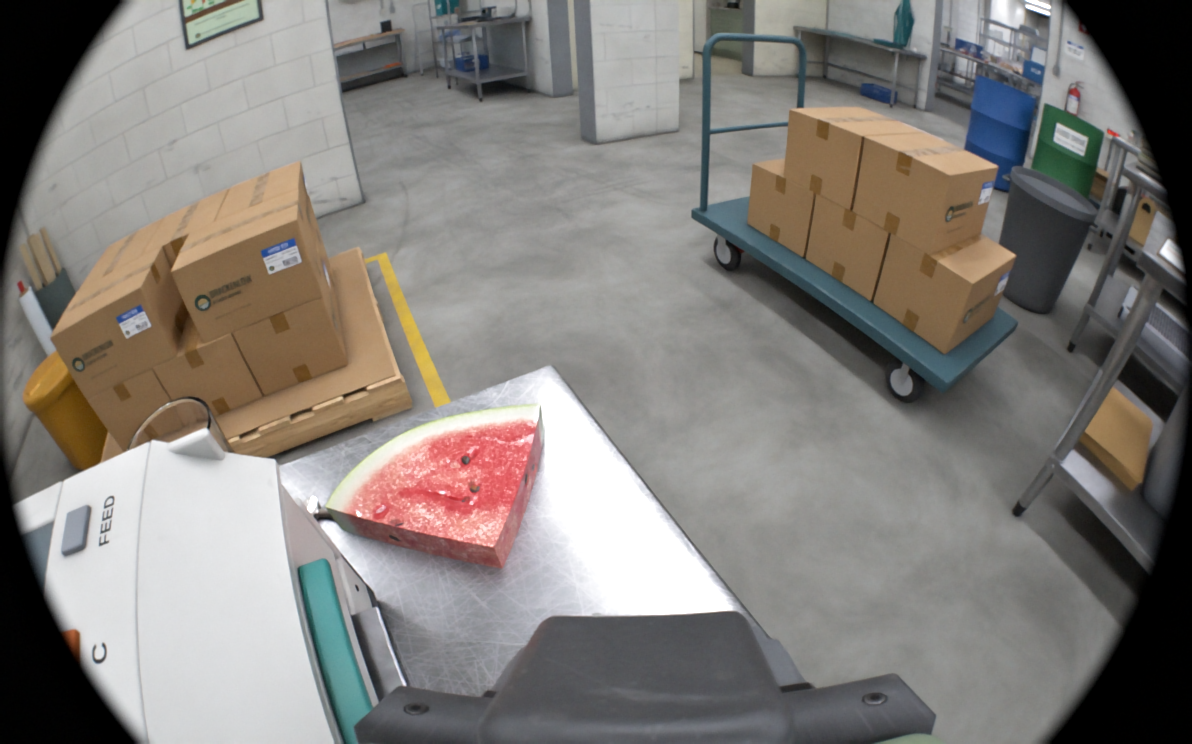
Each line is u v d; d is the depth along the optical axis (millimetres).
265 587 149
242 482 181
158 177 2108
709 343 1739
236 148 2310
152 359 1153
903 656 879
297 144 2505
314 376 1492
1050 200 1497
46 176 1594
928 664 848
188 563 134
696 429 1453
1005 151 2871
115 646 93
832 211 1530
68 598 100
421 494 320
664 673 52
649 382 1608
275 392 1445
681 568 304
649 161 3149
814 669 900
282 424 1354
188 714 90
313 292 1346
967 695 760
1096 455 912
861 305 1507
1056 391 1443
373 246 2439
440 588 297
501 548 302
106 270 1183
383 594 292
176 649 105
